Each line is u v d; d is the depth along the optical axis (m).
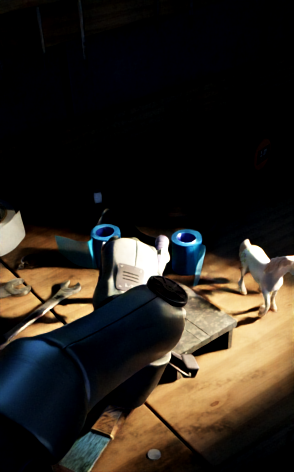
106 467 0.709
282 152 1.184
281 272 0.809
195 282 0.901
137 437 0.737
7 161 1.037
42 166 1.080
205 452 0.721
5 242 0.970
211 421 0.751
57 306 0.897
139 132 1.154
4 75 0.922
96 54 1.043
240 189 1.099
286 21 1.227
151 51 1.098
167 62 1.129
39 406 0.414
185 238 0.929
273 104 1.304
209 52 1.168
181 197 0.973
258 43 1.221
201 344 0.785
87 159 1.124
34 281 0.937
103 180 1.127
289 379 0.795
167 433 0.740
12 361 0.431
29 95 1.018
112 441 0.734
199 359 0.821
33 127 1.055
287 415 0.755
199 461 0.713
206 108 1.210
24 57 0.977
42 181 1.098
